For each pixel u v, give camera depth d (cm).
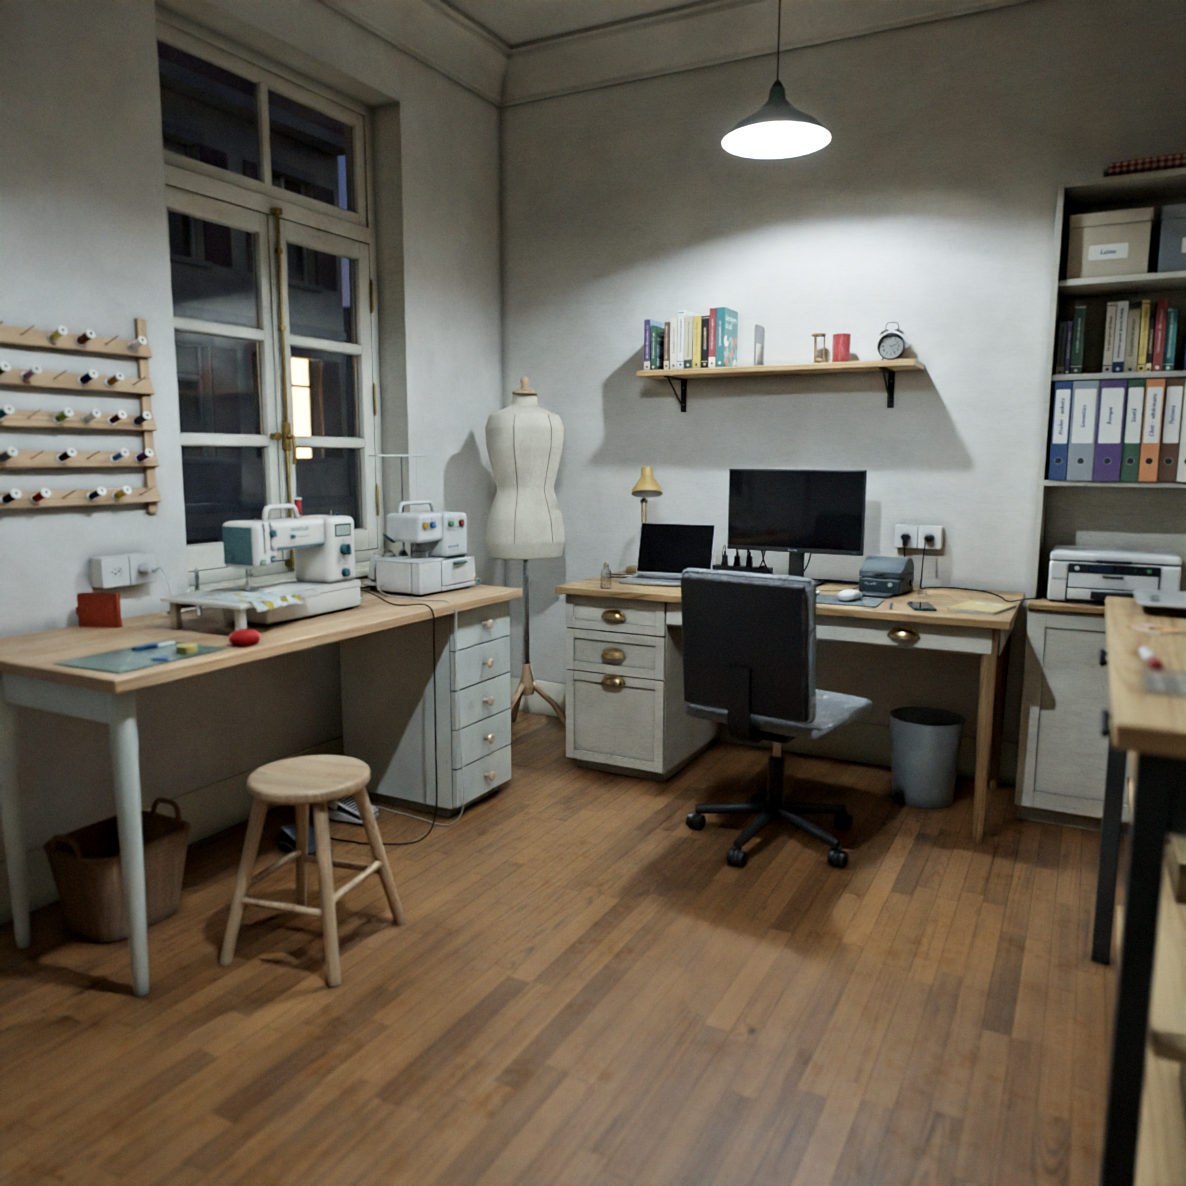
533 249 425.8
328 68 334.7
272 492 340.6
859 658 379.7
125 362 270.7
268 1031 202.4
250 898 227.9
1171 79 308.5
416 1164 164.5
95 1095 182.0
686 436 402.6
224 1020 206.3
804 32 356.8
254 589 269.8
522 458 389.4
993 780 351.5
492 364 433.4
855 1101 181.1
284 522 266.1
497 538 393.5
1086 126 321.1
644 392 409.1
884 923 250.3
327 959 219.8
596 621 356.9
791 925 249.1
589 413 422.8
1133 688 135.7
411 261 378.3
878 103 350.9
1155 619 194.1
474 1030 203.0
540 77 408.5
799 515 360.3
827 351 370.7
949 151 341.7
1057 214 300.6
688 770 372.1
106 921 236.6
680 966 228.8
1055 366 329.5
